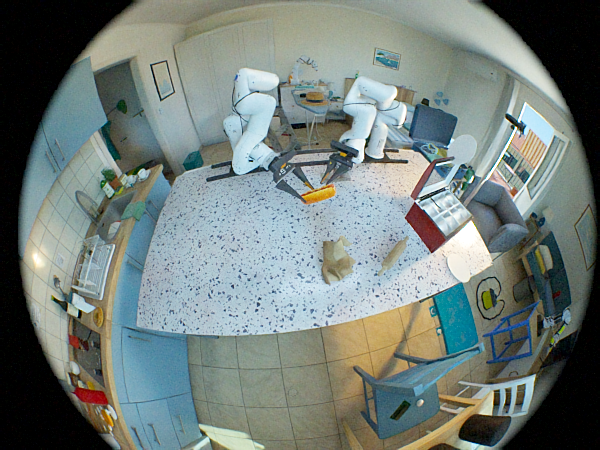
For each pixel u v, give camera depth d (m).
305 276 0.624
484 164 2.135
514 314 0.840
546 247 0.809
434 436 0.247
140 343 0.569
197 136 2.531
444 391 0.800
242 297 0.577
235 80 0.447
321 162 0.960
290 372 1.045
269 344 1.162
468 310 1.161
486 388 0.443
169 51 1.019
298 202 0.815
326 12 1.315
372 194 0.849
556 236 0.686
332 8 1.231
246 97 0.453
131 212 0.707
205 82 1.783
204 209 0.803
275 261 0.655
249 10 1.112
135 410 0.243
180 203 0.834
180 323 0.503
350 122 2.898
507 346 0.747
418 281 0.599
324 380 1.008
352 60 2.193
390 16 1.195
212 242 0.699
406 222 0.755
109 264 0.525
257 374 1.023
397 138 1.856
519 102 0.745
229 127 0.707
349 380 0.999
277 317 0.543
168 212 0.801
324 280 0.615
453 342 1.023
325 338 1.193
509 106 0.997
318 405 0.891
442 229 0.607
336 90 2.745
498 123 1.427
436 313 1.228
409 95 2.724
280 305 0.566
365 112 0.573
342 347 1.149
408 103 2.898
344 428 0.655
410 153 1.110
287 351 1.137
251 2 0.884
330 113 3.128
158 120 1.381
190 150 2.333
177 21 0.647
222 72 1.735
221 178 0.923
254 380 0.994
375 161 0.977
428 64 2.007
